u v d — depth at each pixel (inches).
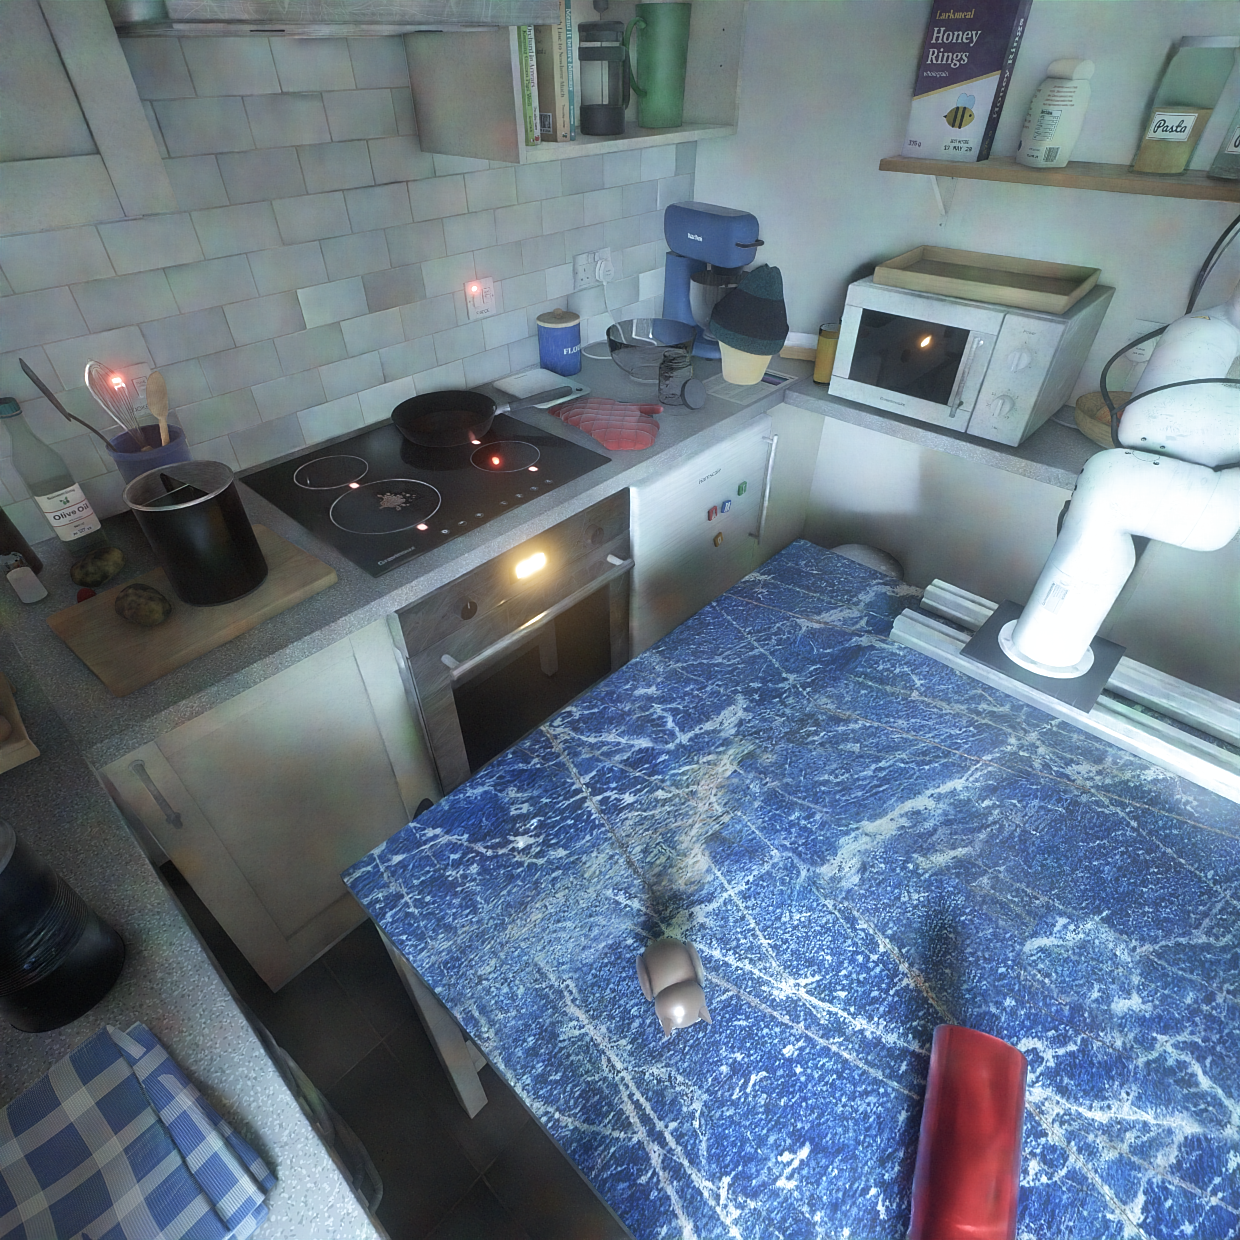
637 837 33.60
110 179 35.32
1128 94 54.66
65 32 31.95
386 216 58.38
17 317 44.33
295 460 59.41
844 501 89.81
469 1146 51.98
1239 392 32.23
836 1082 25.60
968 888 31.41
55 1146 21.79
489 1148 51.88
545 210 69.48
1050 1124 24.55
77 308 46.31
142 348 49.92
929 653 43.07
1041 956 29.05
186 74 45.17
